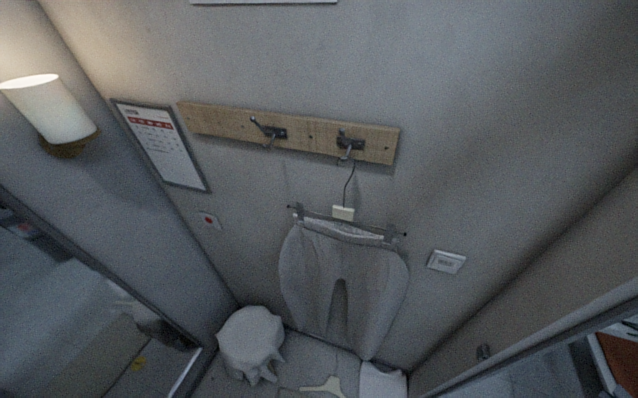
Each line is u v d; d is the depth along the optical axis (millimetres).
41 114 529
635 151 378
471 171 491
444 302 847
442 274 746
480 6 329
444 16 348
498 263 636
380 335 1083
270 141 564
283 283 943
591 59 327
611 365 1332
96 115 725
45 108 526
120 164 818
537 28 325
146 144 804
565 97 363
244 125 588
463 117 428
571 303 453
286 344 1672
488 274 677
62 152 660
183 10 468
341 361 1590
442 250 674
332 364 1579
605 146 387
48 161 647
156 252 1028
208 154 736
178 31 501
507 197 502
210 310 1482
